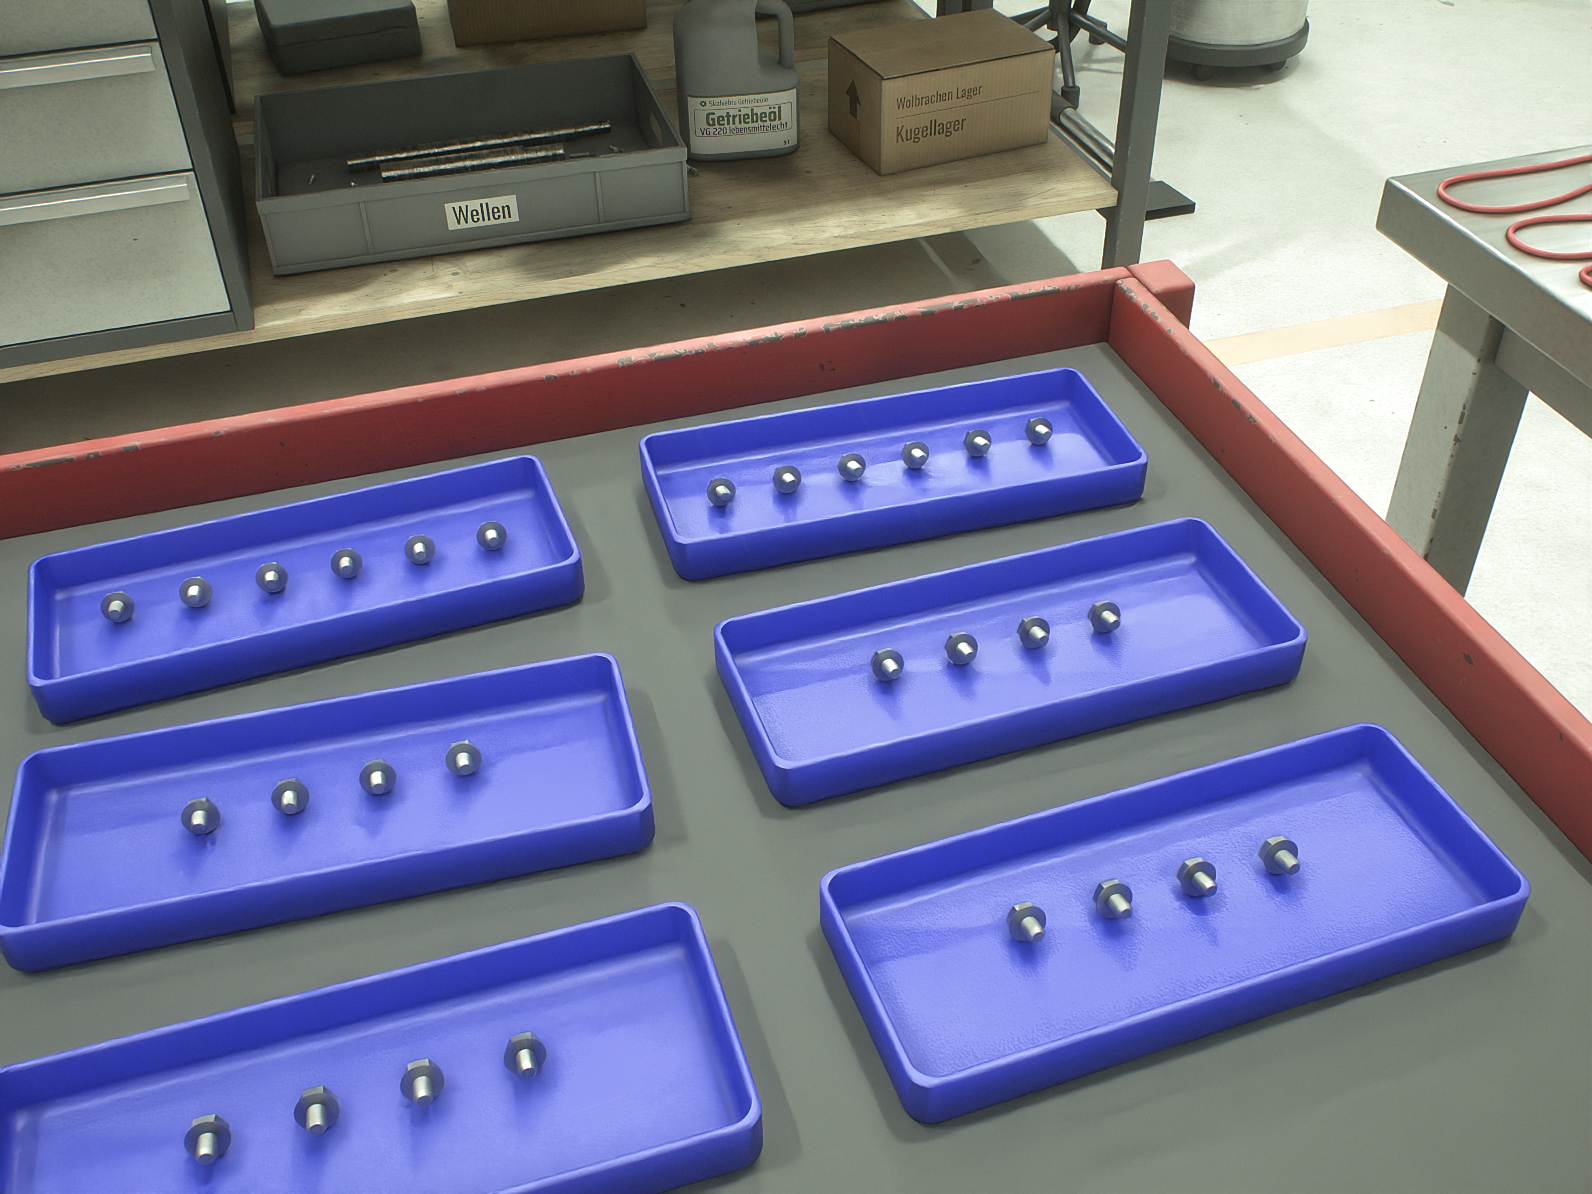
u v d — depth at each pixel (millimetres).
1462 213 787
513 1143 453
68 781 564
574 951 494
